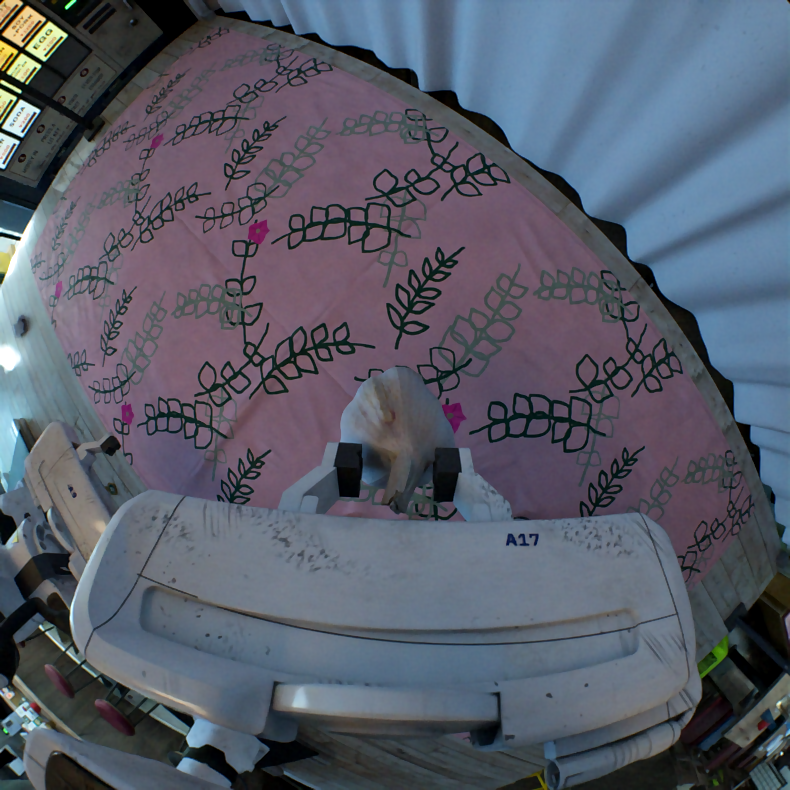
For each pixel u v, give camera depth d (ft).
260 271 1.500
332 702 0.179
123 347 1.601
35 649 4.457
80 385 1.660
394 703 0.177
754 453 1.694
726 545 1.379
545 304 1.404
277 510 0.369
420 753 1.664
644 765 4.510
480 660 0.244
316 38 1.659
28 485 0.777
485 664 0.241
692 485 1.387
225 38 1.405
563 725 0.178
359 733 0.197
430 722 0.179
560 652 0.242
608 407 1.410
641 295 1.357
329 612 0.274
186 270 1.533
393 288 1.456
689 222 0.862
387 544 0.337
